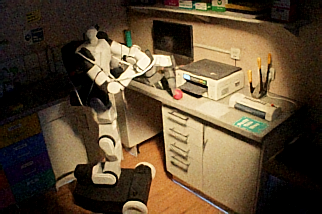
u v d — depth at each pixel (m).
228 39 2.594
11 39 2.786
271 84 2.417
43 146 2.684
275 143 2.032
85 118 2.903
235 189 2.260
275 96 2.366
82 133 2.927
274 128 1.954
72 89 2.789
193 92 2.395
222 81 2.338
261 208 2.084
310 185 1.695
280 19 1.945
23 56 2.907
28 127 2.543
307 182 1.723
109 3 3.369
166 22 2.860
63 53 2.159
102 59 2.144
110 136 2.452
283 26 1.889
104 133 2.460
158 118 3.439
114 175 2.614
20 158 2.563
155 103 3.347
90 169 2.650
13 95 2.787
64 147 2.837
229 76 2.394
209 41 2.762
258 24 2.321
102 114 2.351
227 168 2.254
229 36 2.575
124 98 3.062
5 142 2.435
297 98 2.272
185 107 2.325
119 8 3.470
